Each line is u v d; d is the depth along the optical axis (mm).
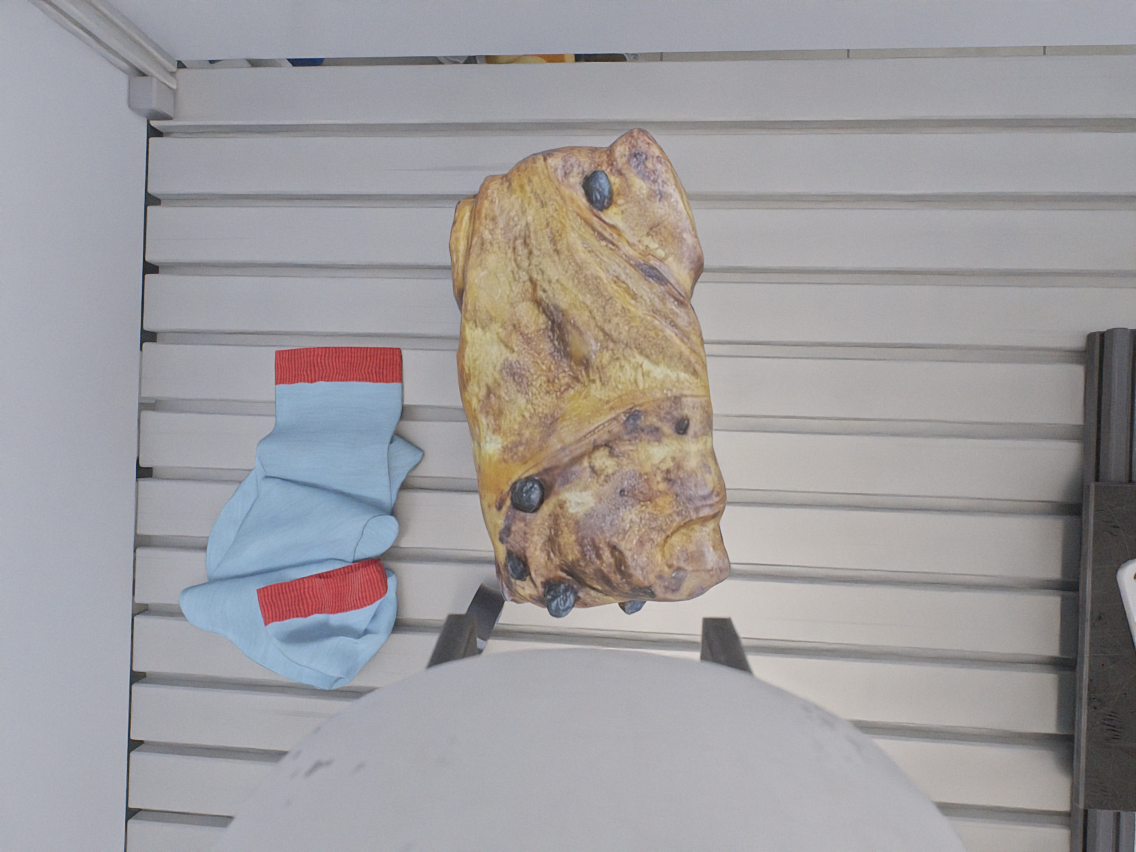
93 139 348
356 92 377
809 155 355
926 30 335
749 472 358
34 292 315
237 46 369
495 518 239
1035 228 345
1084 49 1014
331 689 368
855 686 353
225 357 384
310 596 362
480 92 371
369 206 378
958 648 349
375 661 376
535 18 335
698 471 233
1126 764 317
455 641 83
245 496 380
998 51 1025
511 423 233
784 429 368
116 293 368
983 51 1027
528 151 369
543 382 229
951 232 349
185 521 386
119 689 380
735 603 359
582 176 241
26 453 314
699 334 234
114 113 362
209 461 385
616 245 228
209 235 385
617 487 225
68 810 346
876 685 352
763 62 357
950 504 360
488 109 370
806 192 356
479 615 339
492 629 345
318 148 379
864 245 353
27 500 315
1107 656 317
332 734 55
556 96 367
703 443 238
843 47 352
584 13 330
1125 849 322
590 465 225
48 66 319
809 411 355
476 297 235
